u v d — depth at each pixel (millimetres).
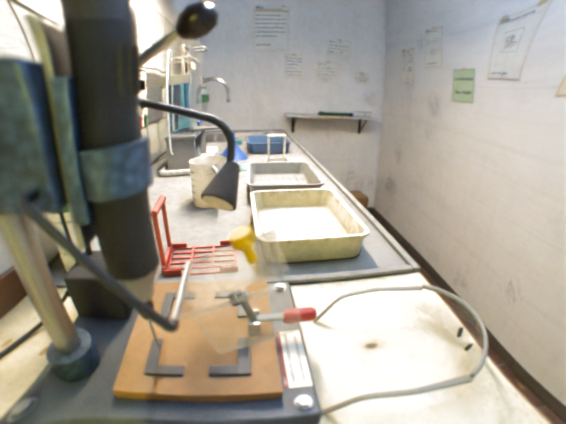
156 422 195
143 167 166
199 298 336
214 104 2358
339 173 2756
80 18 115
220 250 501
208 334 283
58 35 126
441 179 1788
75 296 283
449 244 1727
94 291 283
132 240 174
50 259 419
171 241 531
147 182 172
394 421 217
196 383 225
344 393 253
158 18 982
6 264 327
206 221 614
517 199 1132
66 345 212
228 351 264
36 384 210
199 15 170
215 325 296
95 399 203
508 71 1078
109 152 144
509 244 1194
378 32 2248
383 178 2678
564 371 910
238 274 442
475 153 1424
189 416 204
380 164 2721
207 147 1285
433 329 326
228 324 298
